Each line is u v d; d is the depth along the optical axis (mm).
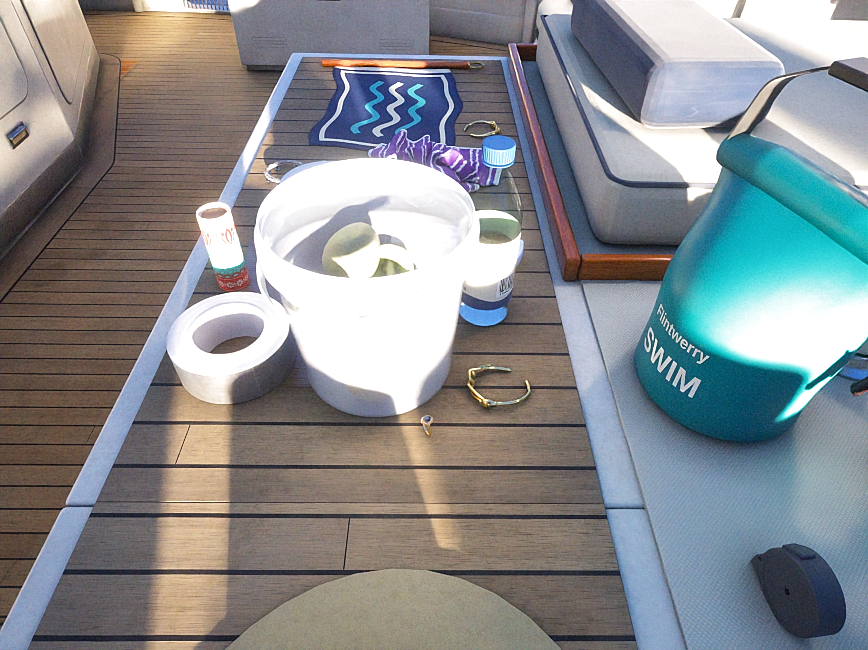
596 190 809
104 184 2068
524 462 572
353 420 604
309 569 491
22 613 466
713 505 542
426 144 944
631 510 542
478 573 491
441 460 571
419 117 1137
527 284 772
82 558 494
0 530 1130
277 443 582
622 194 764
